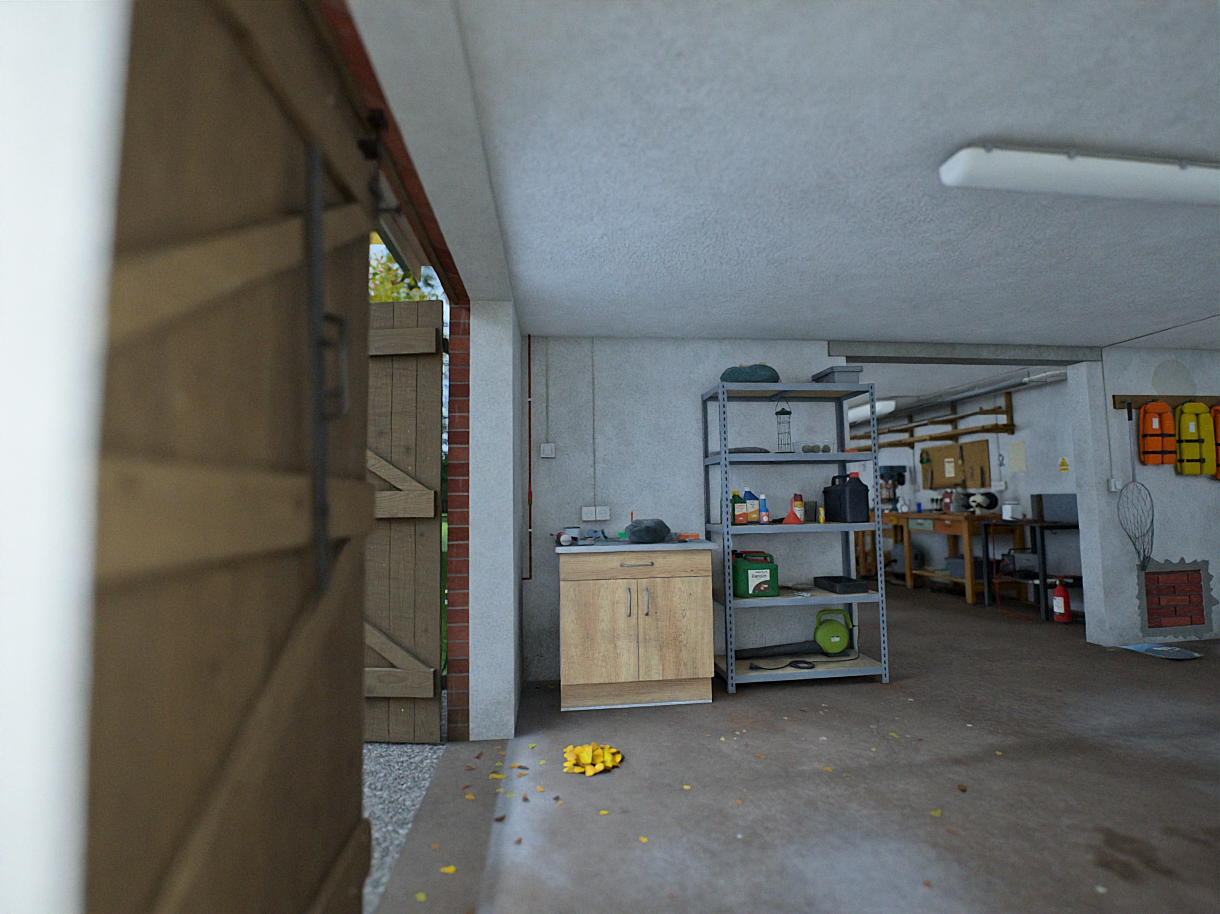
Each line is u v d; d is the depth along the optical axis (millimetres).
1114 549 3789
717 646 3439
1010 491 5623
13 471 185
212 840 683
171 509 619
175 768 655
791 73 1323
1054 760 2170
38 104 193
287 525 897
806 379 3637
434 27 1094
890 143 1595
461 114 1351
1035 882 1486
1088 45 1230
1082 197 1888
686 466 3506
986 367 4507
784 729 2548
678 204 1926
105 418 559
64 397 206
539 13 1146
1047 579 4651
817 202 1921
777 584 3176
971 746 2320
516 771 2194
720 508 3384
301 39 1004
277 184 921
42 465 197
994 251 2322
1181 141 1573
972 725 2531
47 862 194
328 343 993
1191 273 2558
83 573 497
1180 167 1636
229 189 781
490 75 1316
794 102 1423
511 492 2589
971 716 2634
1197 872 1488
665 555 2881
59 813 494
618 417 3483
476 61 1272
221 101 758
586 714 2773
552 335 3459
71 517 485
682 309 3016
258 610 855
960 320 3262
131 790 584
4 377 182
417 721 2449
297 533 932
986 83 1354
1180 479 3891
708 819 1841
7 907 178
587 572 2831
